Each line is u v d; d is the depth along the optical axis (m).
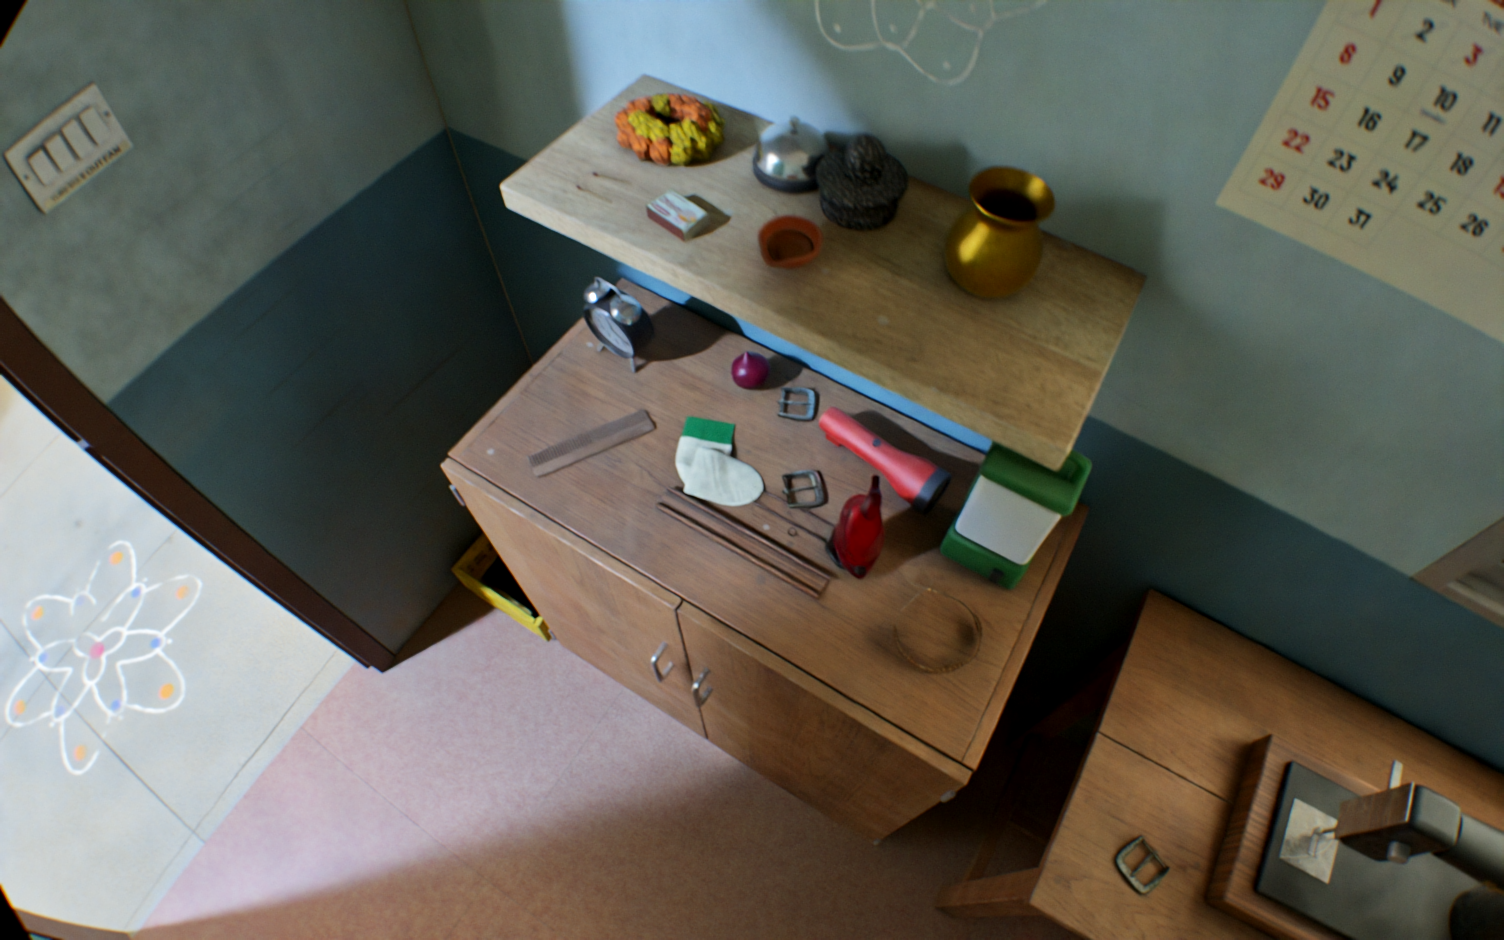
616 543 0.981
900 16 0.675
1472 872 0.661
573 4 0.861
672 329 1.174
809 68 0.769
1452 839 0.658
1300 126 0.560
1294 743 0.979
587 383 1.114
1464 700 0.913
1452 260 0.562
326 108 0.980
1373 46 0.488
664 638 1.087
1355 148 0.547
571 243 1.251
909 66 0.709
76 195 0.739
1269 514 0.881
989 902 1.144
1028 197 0.670
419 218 1.224
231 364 1.032
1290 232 0.627
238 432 1.093
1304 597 0.949
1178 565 1.042
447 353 1.438
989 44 0.652
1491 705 0.889
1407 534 0.785
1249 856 0.857
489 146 1.165
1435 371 0.638
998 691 0.898
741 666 0.973
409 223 1.211
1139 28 0.575
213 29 0.792
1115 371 0.853
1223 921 0.861
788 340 0.709
